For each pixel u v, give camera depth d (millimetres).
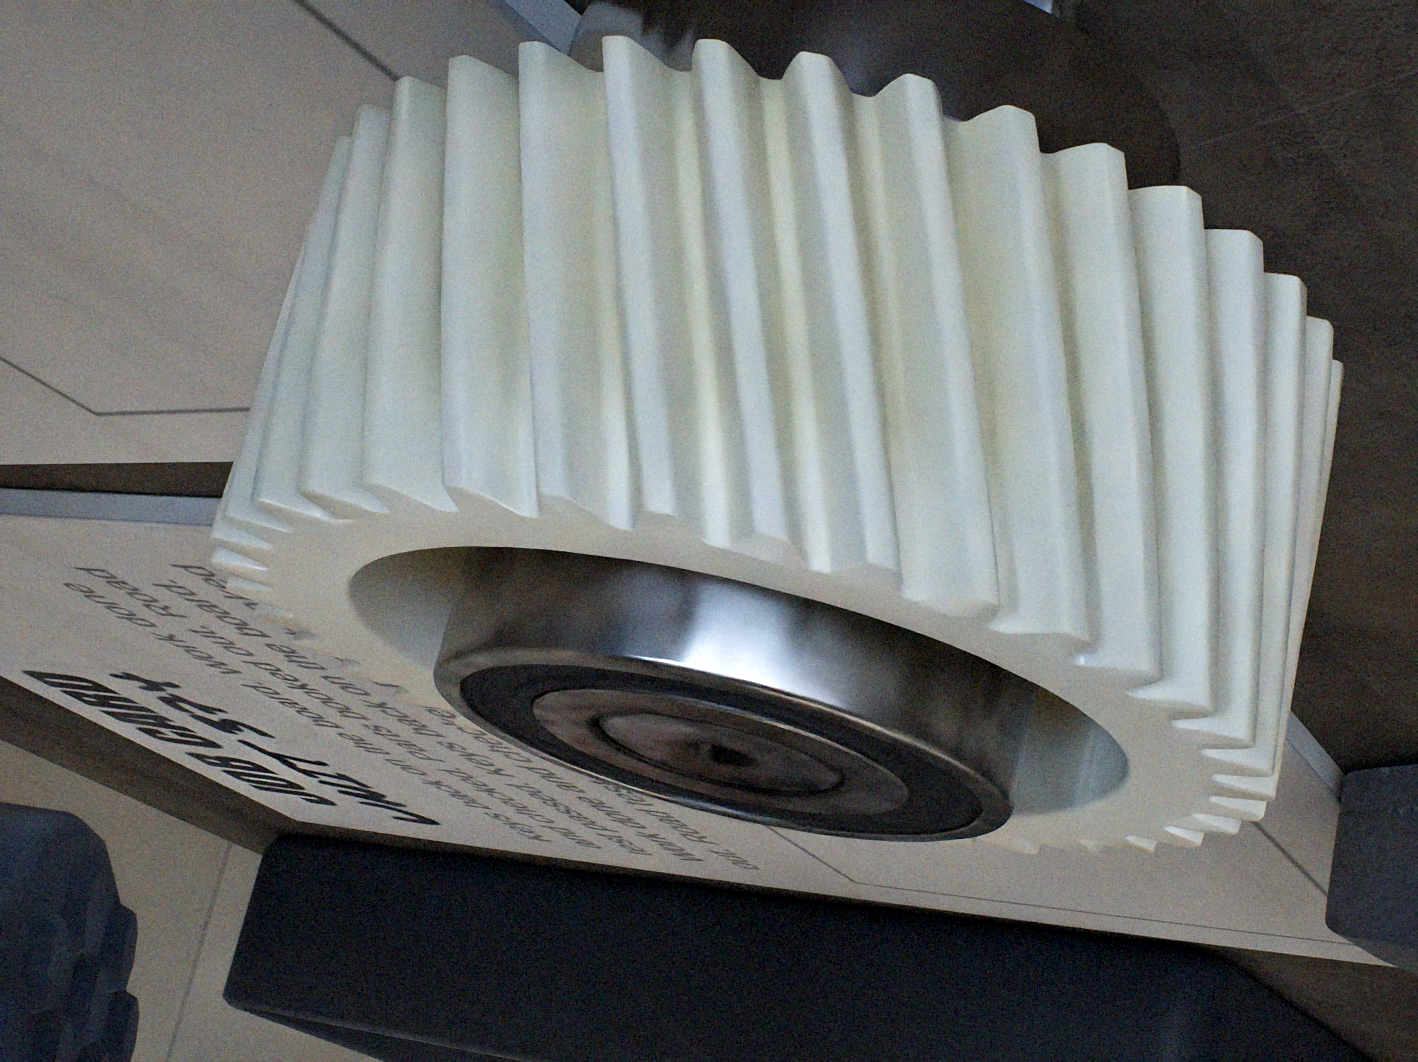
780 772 116
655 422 94
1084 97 113
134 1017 83
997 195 99
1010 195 98
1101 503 99
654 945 417
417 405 101
